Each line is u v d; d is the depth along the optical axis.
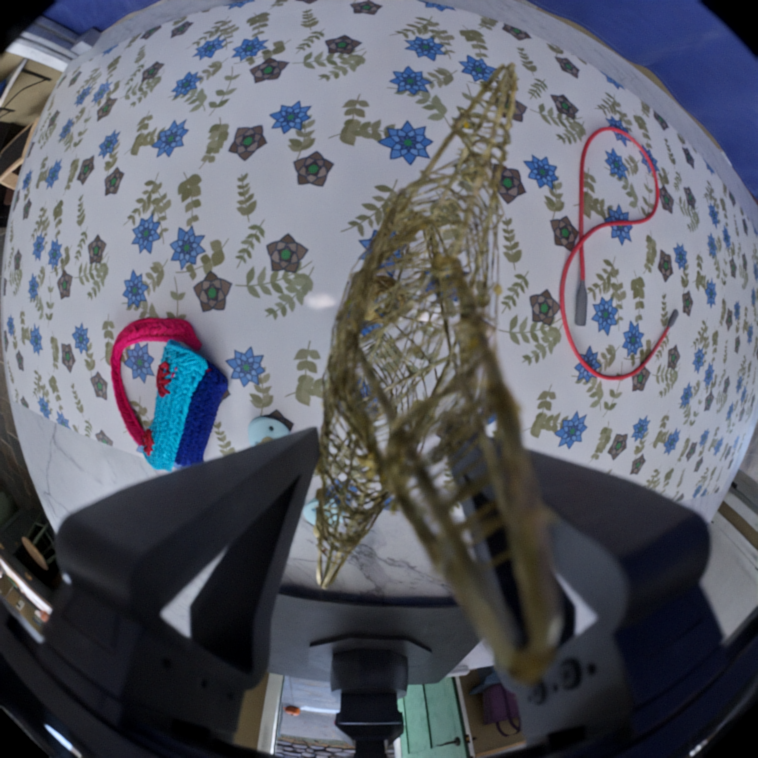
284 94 0.191
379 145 0.213
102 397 0.269
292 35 0.163
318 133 0.207
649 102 0.172
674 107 0.163
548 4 0.119
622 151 0.204
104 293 0.235
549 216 0.233
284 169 0.216
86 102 0.144
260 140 0.205
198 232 0.228
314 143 0.210
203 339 0.257
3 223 0.665
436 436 0.293
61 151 0.164
